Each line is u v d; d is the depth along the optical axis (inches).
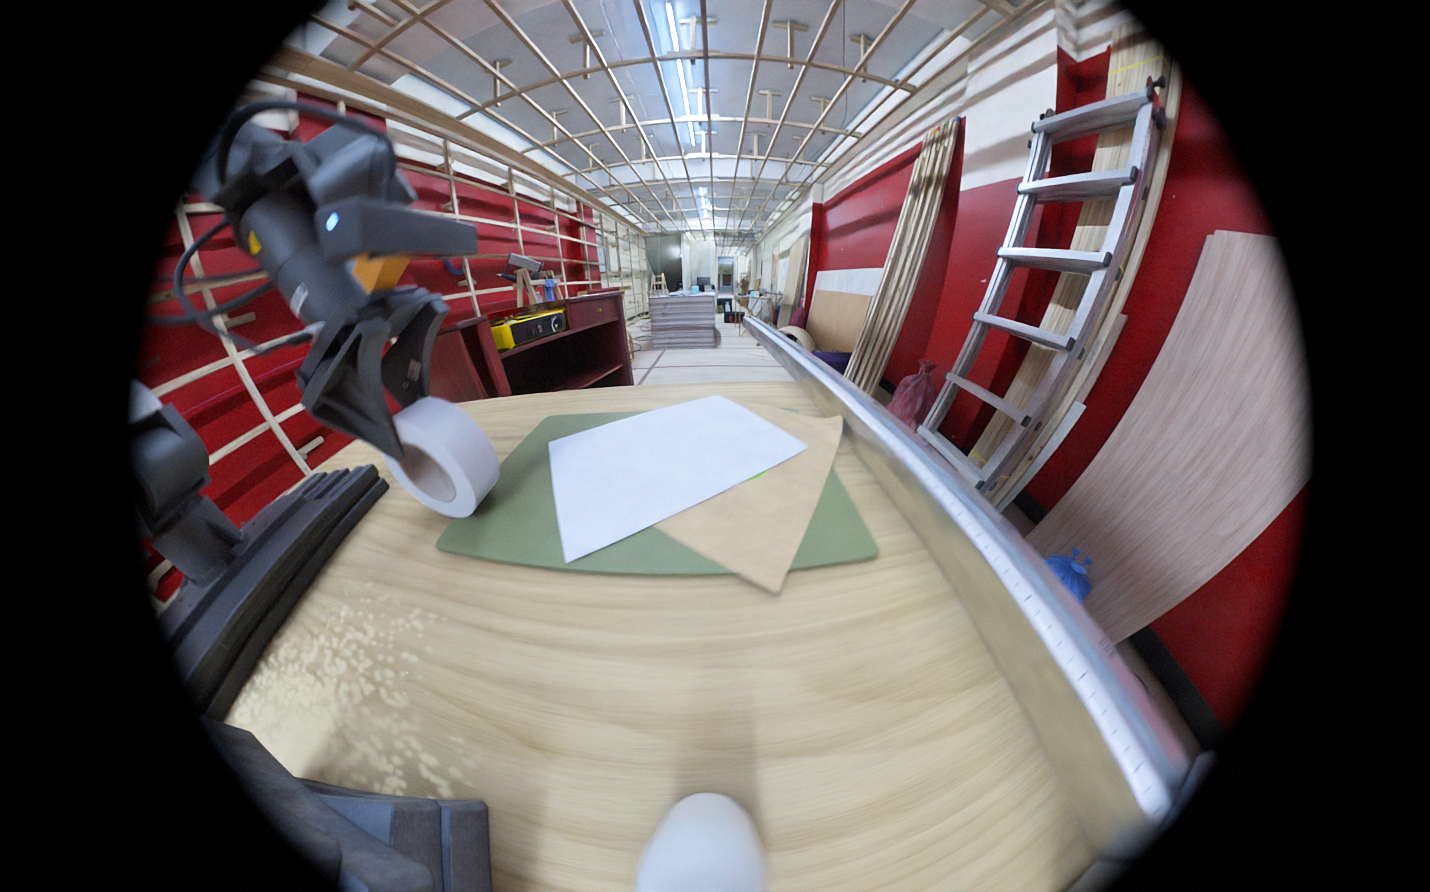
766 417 13.33
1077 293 19.53
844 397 12.15
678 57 33.23
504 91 37.47
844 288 117.67
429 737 2.14
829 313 134.08
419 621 4.08
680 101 63.52
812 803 2.24
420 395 6.21
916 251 56.54
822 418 13.00
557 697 3.62
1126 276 12.53
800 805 2.23
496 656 4.02
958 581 5.23
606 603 5.60
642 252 278.91
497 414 14.68
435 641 3.83
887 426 10.38
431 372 28.12
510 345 30.94
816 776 2.62
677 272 358.95
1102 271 13.47
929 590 5.48
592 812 2.01
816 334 151.24
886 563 6.38
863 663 4.29
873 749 2.83
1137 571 12.36
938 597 5.26
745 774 2.76
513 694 3.45
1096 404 23.19
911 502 7.46
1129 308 15.03
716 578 6.34
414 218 2.91
